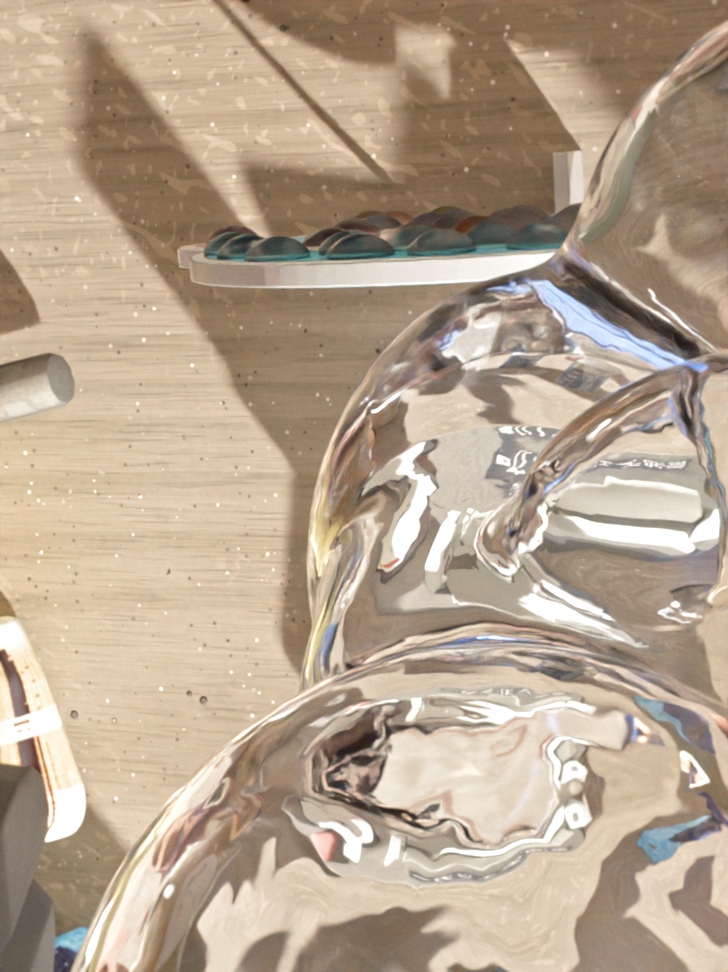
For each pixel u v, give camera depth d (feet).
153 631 1.290
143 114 1.205
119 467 1.270
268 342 1.211
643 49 1.087
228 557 1.257
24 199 1.248
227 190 1.197
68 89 1.219
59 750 1.292
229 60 1.176
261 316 1.208
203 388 1.234
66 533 1.296
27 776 0.232
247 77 1.175
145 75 1.198
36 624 1.322
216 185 1.198
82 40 1.208
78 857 1.355
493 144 1.130
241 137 1.185
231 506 1.247
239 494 1.243
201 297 1.220
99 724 1.323
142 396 1.251
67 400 1.226
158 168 1.210
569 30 1.099
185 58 1.186
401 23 1.133
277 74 1.167
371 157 1.158
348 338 1.191
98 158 1.223
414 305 1.171
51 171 1.237
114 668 1.308
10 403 1.221
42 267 1.255
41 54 1.220
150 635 1.292
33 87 1.227
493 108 1.125
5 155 1.246
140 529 1.275
